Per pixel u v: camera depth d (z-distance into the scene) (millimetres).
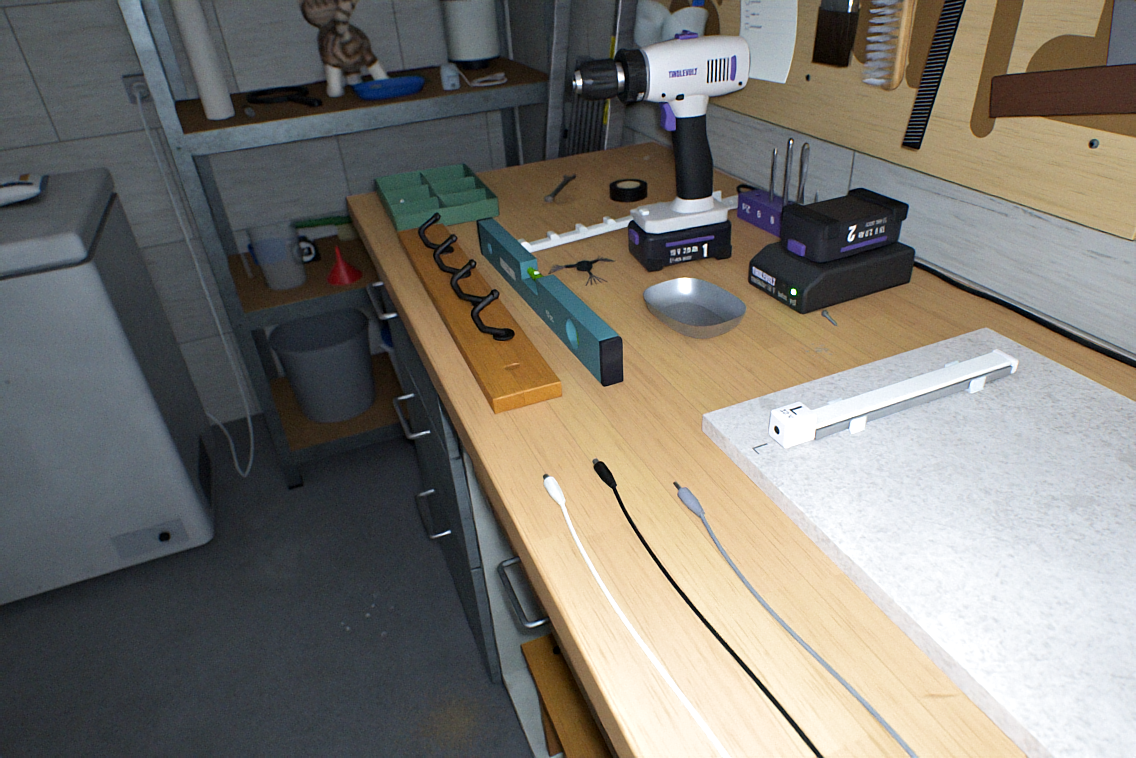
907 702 426
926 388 633
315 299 1820
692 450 635
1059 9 657
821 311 832
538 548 549
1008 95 670
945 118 796
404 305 916
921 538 508
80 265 1428
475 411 708
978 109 756
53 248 1391
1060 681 411
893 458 581
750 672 446
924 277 887
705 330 774
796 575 511
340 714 1452
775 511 566
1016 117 720
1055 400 632
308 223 2083
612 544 548
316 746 1398
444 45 2068
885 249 846
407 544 1838
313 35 1935
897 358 705
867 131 904
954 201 860
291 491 2043
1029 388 649
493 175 1355
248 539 1891
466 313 845
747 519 560
